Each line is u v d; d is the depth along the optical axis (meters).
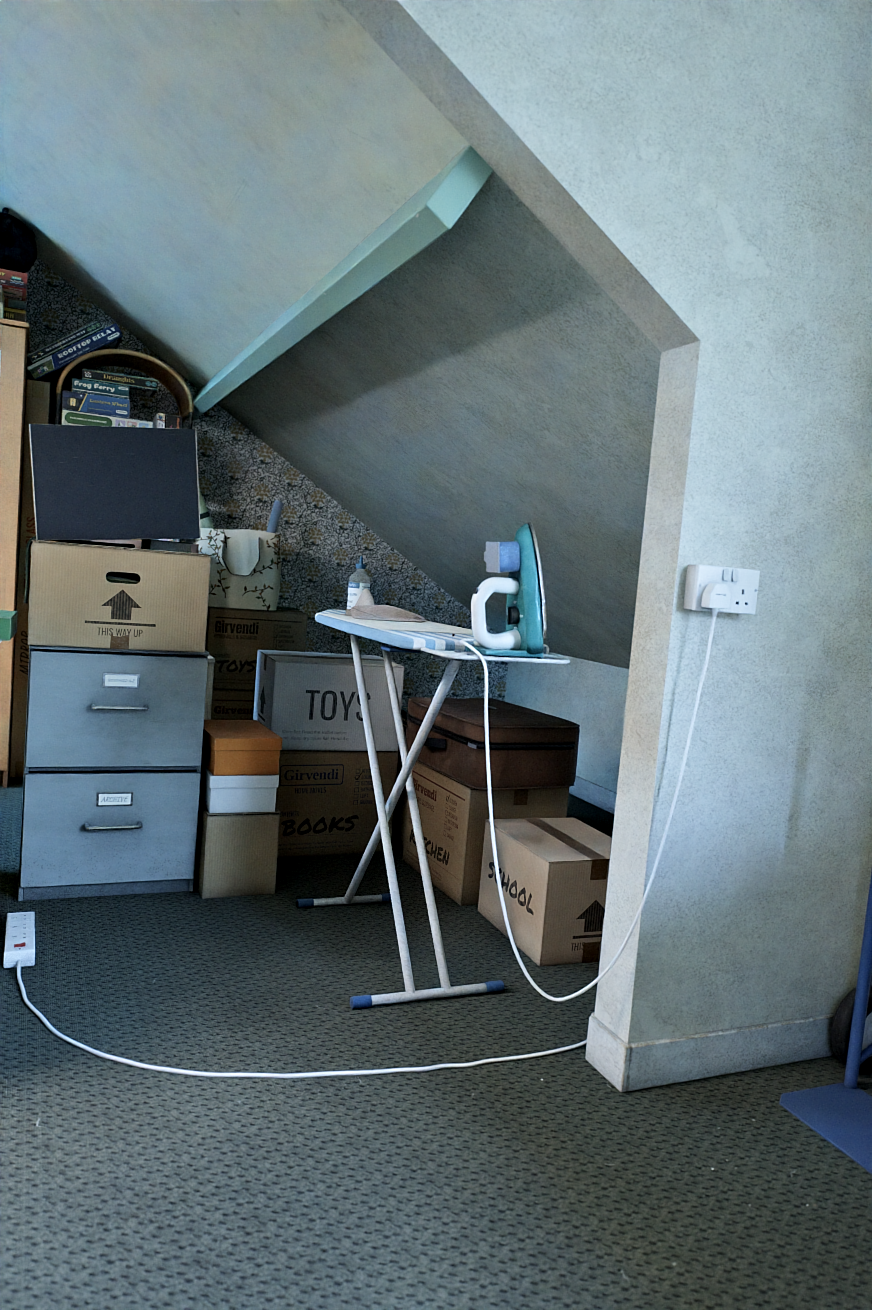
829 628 1.943
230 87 1.945
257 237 2.504
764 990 1.983
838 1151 1.708
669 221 1.683
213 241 2.707
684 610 1.791
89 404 3.843
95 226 3.207
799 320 1.823
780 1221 1.502
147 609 2.568
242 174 2.245
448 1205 1.474
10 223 3.547
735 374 1.778
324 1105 1.718
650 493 1.860
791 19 1.739
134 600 2.552
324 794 3.170
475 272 2.002
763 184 1.755
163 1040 1.899
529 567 1.897
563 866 2.411
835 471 1.902
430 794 3.034
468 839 2.799
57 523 2.633
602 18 1.587
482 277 2.002
